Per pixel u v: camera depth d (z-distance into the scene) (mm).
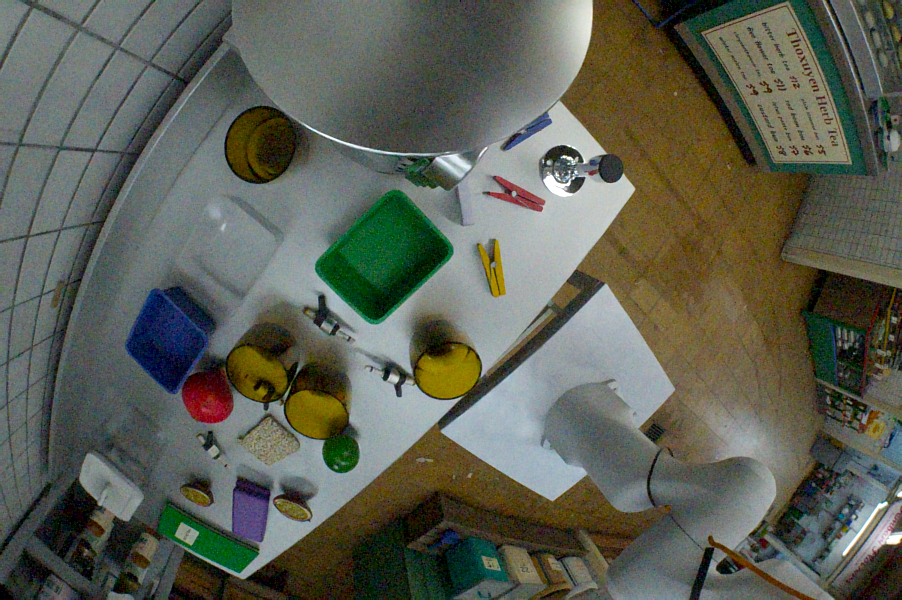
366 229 409
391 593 990
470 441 534
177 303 327
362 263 412
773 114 1229
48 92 115
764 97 1208
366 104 143
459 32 147
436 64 147
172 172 326
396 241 418
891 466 1455
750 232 1741
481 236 442
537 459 573
